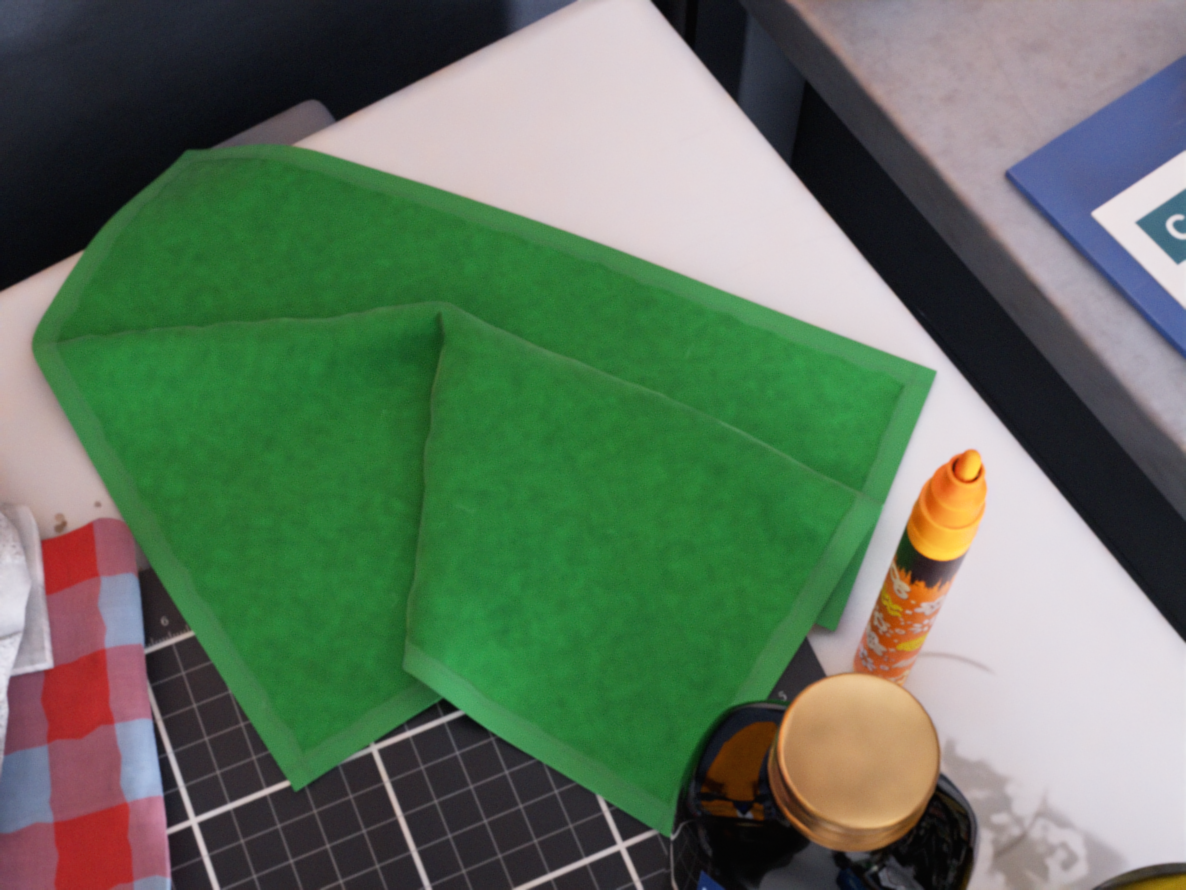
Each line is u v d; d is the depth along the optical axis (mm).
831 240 571
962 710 503
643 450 526
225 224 569
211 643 506
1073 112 604
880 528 527
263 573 515
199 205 572
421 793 489
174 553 518
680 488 523
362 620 509
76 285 558
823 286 562
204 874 479
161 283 560
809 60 633
